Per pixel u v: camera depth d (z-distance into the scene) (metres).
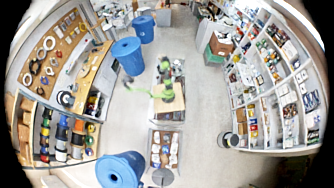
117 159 0.924
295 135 0.359
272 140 0.792
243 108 1.630
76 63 1.395
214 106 2.093
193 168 1.543
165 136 1.279
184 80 2.374
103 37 2.021
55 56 0.803
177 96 1.159
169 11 2.814
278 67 0.794
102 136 1.778
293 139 0.343
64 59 1.035
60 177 0.911
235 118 1.813
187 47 2.903
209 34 2.089
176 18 3.921
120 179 0.796
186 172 1.511
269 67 0.920
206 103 2.126
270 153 0.734
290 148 0.331
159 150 1.296
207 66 2.580
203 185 1.345
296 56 0.352
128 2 4.988
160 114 1.572
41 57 0.500
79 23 1.106
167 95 0.980
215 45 1.928
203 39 2.278
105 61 1.743
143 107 2.088
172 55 2.732
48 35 0.498
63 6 0.494
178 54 2.753
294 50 0.346
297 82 0.383
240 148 1.374
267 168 1.189
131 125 1.919
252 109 1.433
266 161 1.313
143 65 2.346
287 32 0.406
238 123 1.694
